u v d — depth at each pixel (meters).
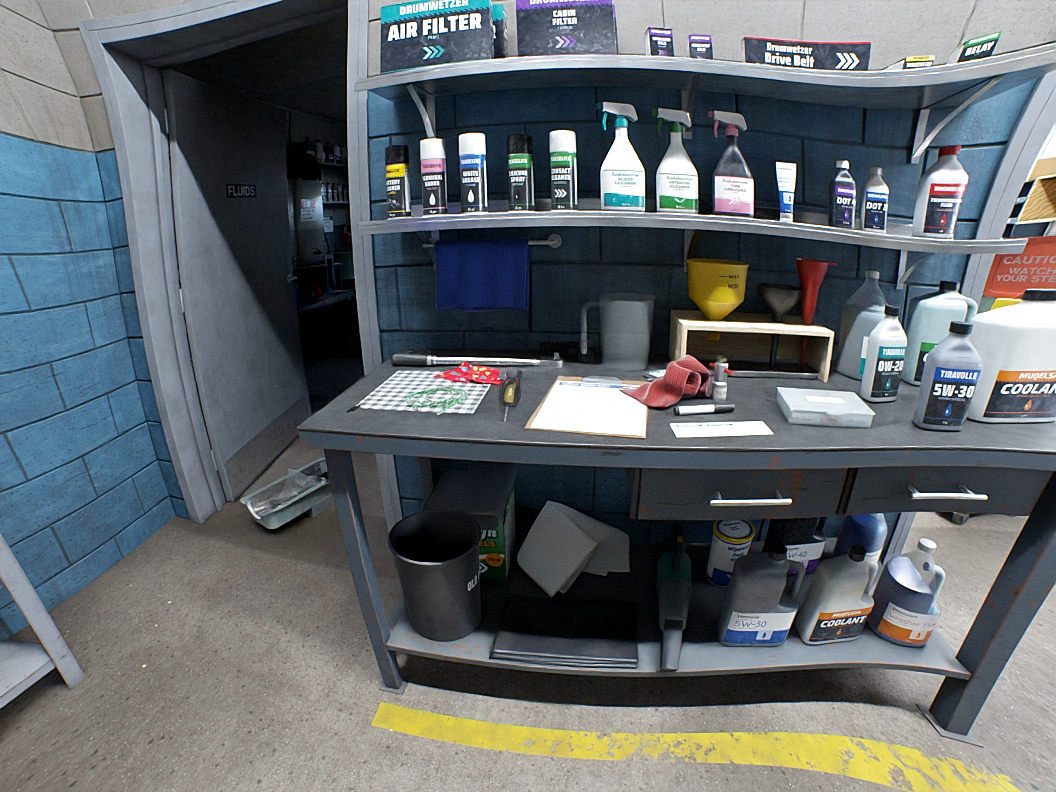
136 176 1.534
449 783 0.958
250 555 1.838
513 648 1.159
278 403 2.750
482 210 1.151
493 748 1.063
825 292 1.254
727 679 1.210
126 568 1.645
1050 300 0.750
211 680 1.195
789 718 1.041
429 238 1.418
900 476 0.808
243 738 1.030
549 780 0.963
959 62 0.848
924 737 0.972
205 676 1.205
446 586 1.130
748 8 1.035
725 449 0.819
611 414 0.975
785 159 1.160
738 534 1.291
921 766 0.921
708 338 1.235
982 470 0.769
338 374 4.279
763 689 1.147
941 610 1.309
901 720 1.006
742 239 1.261
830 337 1.079
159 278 1.739
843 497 0.856
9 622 1.317
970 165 1.050
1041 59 0.790
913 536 1.681
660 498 0.915
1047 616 1.290
